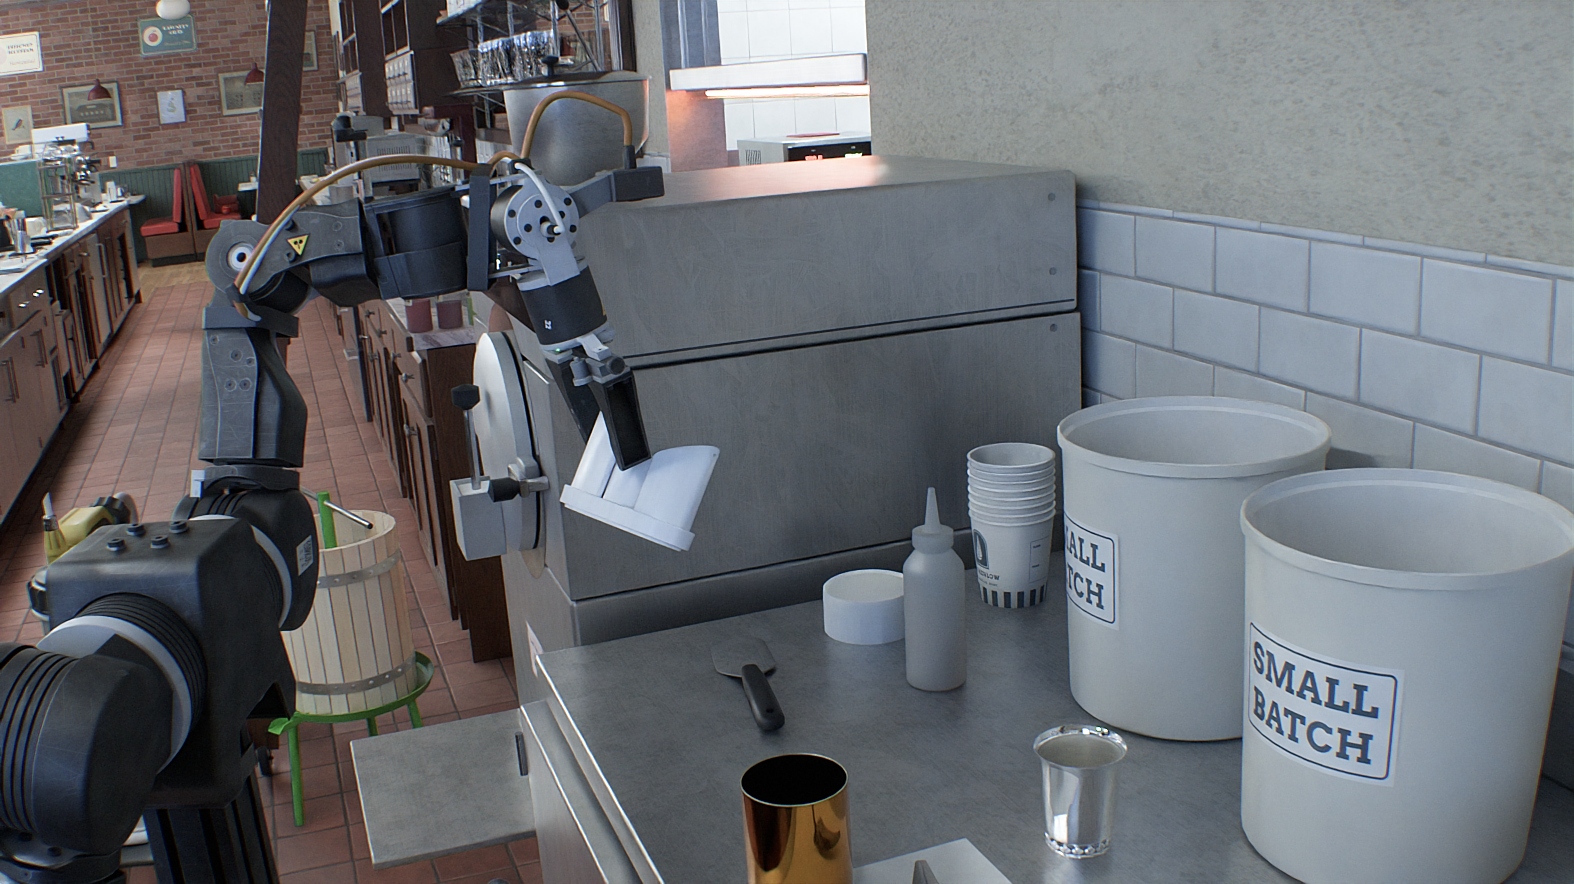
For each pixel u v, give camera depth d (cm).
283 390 100.2
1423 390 122.8
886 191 158.0
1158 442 137.1
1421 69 116.7
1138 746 121.2
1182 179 152.2
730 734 128.9
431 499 387.3
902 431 165.3
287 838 286.5
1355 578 89.1
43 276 661.4
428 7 577.0
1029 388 170.4
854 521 165.7
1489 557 104.8
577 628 156.3
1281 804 98.7
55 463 622.9
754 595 163.1
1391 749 91.0
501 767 185.6
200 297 1173.3
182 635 79.3
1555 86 103.4
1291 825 98.1
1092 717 127.4
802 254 155.9
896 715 130.6
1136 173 160.2
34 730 66.7
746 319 155.2
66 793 66.1
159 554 81.1
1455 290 117.3
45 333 637.2
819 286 157.4
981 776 118.2
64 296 741.8
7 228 716.8
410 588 434.2
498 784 180.9
